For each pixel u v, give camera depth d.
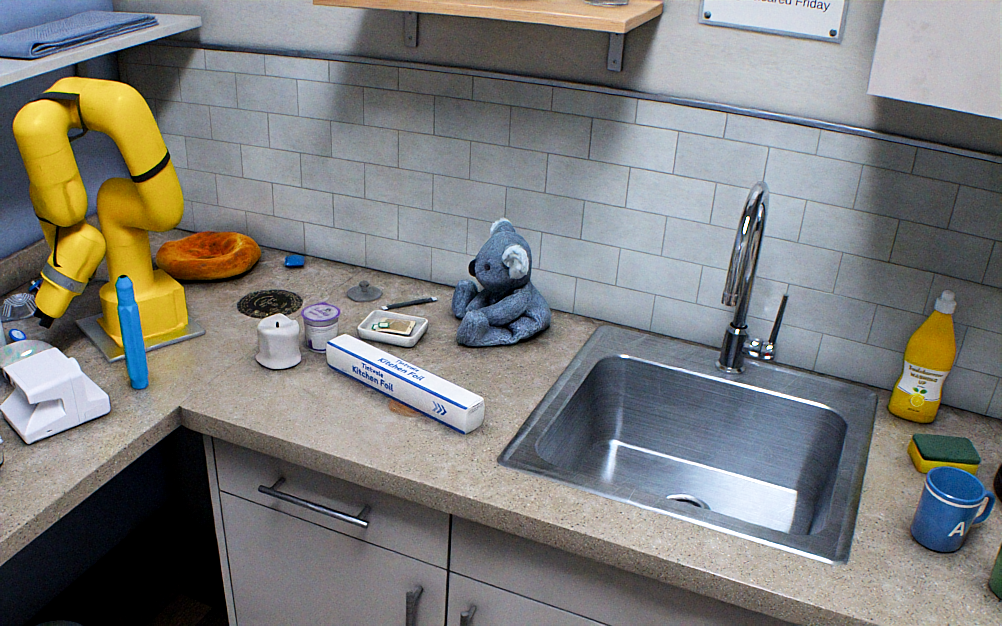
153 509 2.612
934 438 1.394
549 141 1.653
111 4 1.956
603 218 1.678
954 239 1.396
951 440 1.389
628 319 1.755
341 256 2.003
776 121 1.446
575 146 1.635
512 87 1.634
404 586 1.561
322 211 1.967
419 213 1.858
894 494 1.332
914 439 1.396
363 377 1.586
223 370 1.641
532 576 1.412
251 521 1.669
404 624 1.609
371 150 1.837
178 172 2.101
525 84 1.620
